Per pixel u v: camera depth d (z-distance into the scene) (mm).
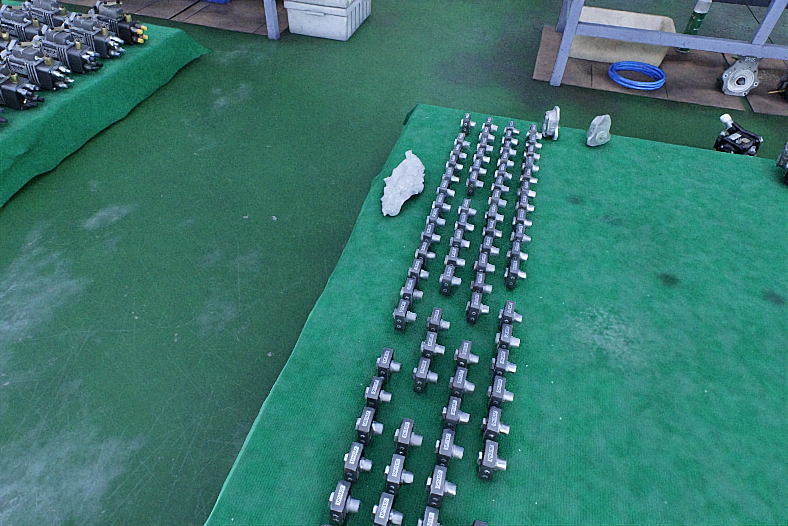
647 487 902
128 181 1721
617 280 1268
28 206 1606
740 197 1543
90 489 1005
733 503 891
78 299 1346
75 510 977
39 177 1715
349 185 1759
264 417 965
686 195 1541
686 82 2444
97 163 1787
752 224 1452
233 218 1607
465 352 1021
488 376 1052
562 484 899
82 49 1899
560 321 1166
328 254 1507
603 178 1589
